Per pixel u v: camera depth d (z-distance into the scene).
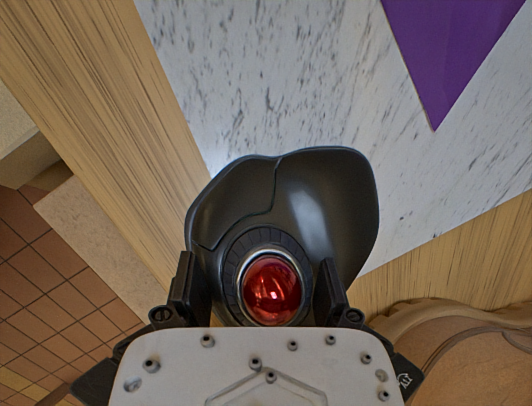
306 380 0.060
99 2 0.071
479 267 0.167
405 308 0.158
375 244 0.139
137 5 0.073
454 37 0.089
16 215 0.565
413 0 0.082
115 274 0.259
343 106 0.097
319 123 0.099
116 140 0.091
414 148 0.112
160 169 0.099
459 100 0.103
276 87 0.090
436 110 0.103
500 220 0.146
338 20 0.082
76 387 0.074
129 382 0.057
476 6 0.085
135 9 0.073
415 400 0.154
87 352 0.847
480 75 0.099
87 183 0.097
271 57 0.085
